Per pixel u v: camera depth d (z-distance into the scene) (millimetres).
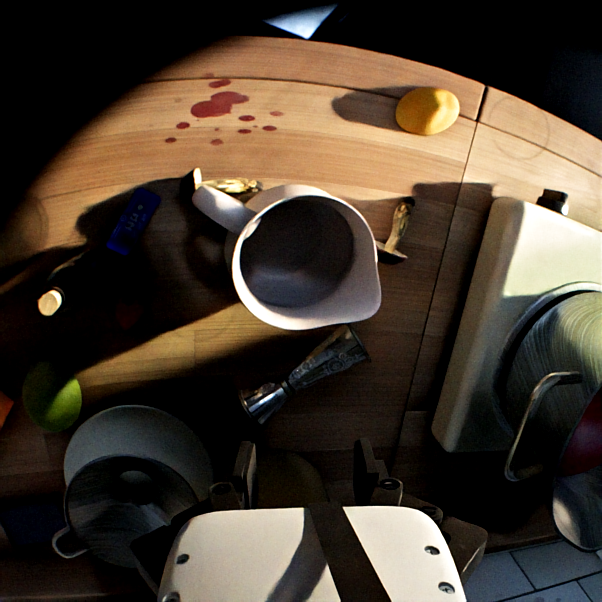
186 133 213
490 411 436
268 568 124
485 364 395
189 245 279
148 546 149
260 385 367
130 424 347
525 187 344
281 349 375
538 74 864
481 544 174
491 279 349
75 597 364
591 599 556
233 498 172
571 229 327
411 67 232
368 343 405
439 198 330
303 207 293
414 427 494
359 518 155
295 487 393
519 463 605
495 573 561
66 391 267
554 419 308
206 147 229
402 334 412
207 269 299
